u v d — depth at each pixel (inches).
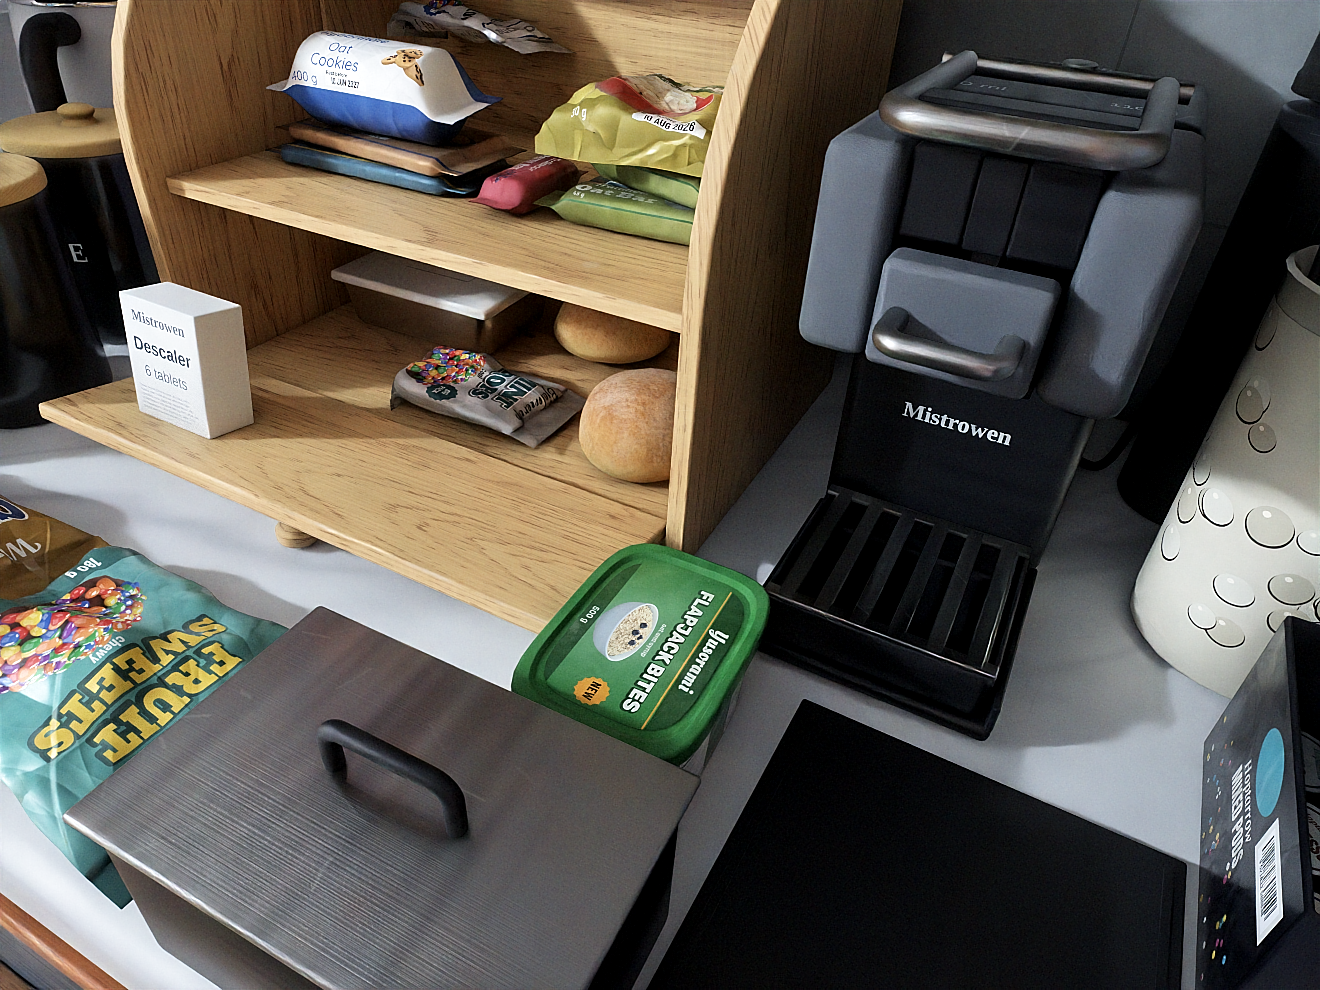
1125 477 22.64
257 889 10.02
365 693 12.40
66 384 23.02
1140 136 10.13
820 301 13.31
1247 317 18.81
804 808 14.66
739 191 15.59
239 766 11.32
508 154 22.56
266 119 24.04
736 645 14.56
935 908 13.36
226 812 10.78
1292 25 20.07
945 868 13.91
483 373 23.32
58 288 22.17
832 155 12.18
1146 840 14.69
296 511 18.00
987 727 15.59
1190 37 21.03
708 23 23.39
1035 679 17.53
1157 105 11.73
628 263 18.90
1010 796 15.07
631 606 15.17
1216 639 16.83
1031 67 14.55
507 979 9.36
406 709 12.21
